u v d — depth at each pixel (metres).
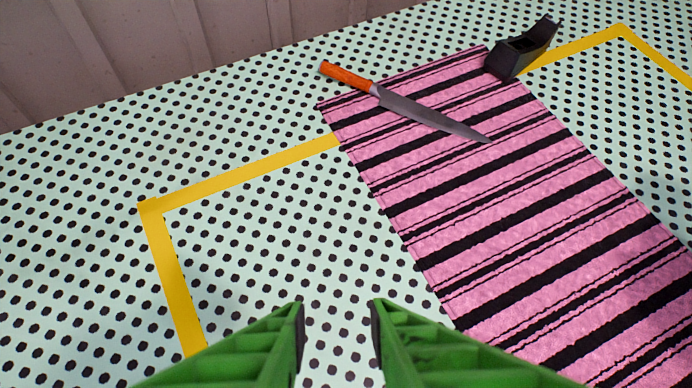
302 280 0.591
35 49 0.784
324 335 0.554
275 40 0.995
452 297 0.580
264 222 0.636
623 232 0.638
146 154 0.695
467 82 0.791
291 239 0.623
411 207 0.651
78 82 0.870
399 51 0.837
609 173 0.693
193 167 0.684
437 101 0.765
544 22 0.815
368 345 0.549
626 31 0.884
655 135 0.742
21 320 0.555
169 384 0.082
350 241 0.624
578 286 0.592
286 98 0.766
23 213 0.635
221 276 0.592
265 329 0.120
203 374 0.089
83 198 0.650
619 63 0.834
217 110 0.747
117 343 0.543
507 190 0.671
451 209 0.651
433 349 0.090
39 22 0.752
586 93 0.790
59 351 0.536
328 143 0.716
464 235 0.629
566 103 0.776
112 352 0.537
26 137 0.707
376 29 0.870
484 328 0.559
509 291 0.586
